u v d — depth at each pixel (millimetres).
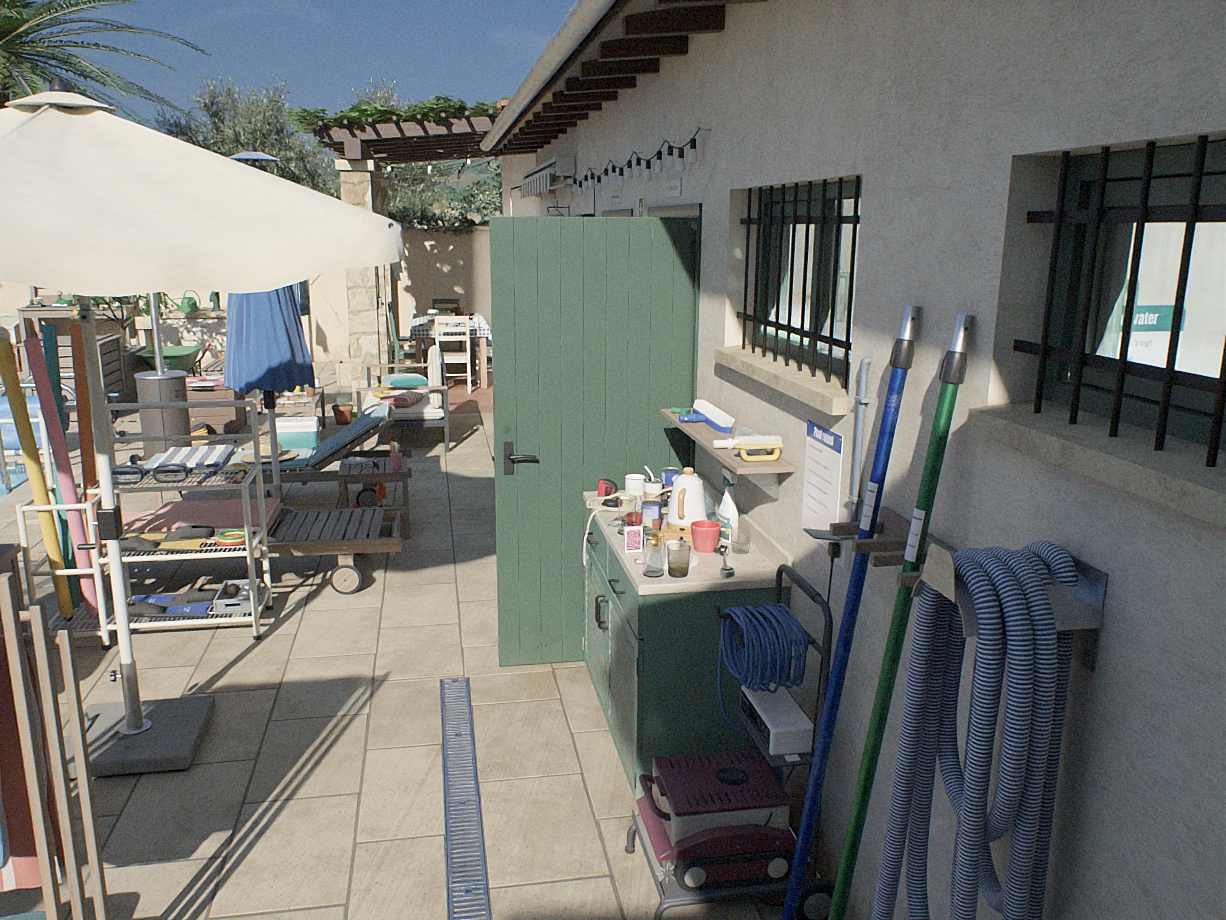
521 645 4559
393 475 6335
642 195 5302
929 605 1867
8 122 3167
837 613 2903
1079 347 1830
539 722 4077
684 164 4303
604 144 6357
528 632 4550
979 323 2099
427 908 2964
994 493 2065
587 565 4266
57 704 2339
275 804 3489
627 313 4281
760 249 3816
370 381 10193
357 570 5442
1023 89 1916
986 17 2032
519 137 8452
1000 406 2059
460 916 2938
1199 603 1519
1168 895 1607
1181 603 1556
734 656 3297
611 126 6101
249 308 5964
